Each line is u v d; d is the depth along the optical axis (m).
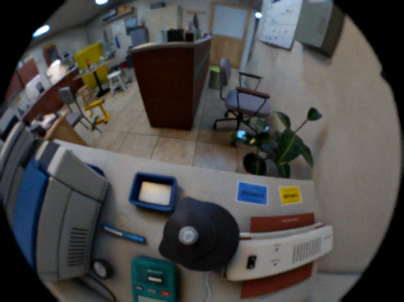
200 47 0.850
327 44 0.221
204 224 0.132
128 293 0.127
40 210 0.064
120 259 0.184
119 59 3.006
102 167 0.324
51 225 0.078
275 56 0.997
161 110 1.188
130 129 1.389
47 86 1.226
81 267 0.107
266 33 1.050
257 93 0.743
